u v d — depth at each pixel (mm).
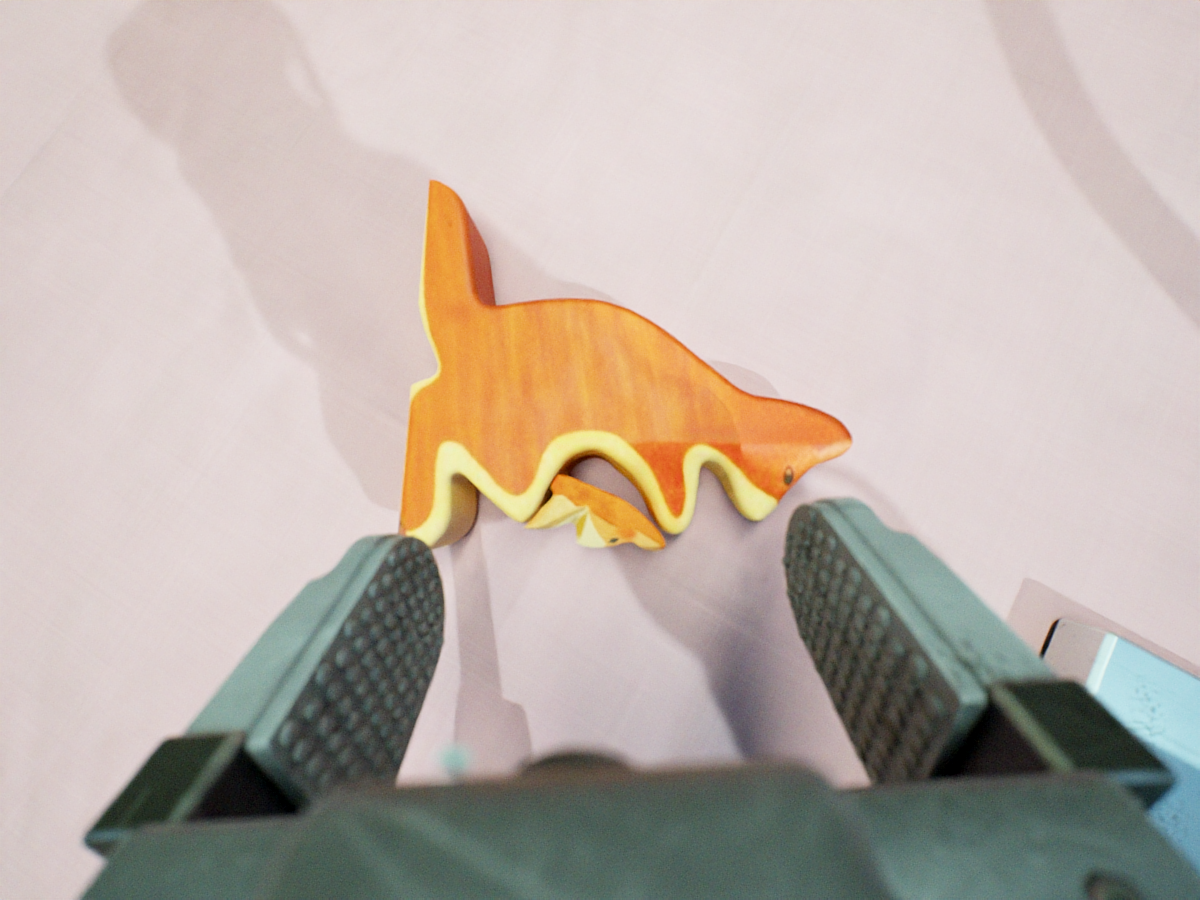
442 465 138
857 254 174
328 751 66
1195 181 173
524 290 178
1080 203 173
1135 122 177
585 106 189
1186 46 182
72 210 193
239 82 199
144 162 195
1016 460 160
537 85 192
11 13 211
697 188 181
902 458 161
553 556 162
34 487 174
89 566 168
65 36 207
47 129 200
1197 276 167
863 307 171
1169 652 148
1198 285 166
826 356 168
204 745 54
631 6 196
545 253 180
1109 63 182
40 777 158
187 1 207
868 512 83
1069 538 155
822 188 179
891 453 162
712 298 174
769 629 155
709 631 155
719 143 184
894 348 168
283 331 180
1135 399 161
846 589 77
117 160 195
